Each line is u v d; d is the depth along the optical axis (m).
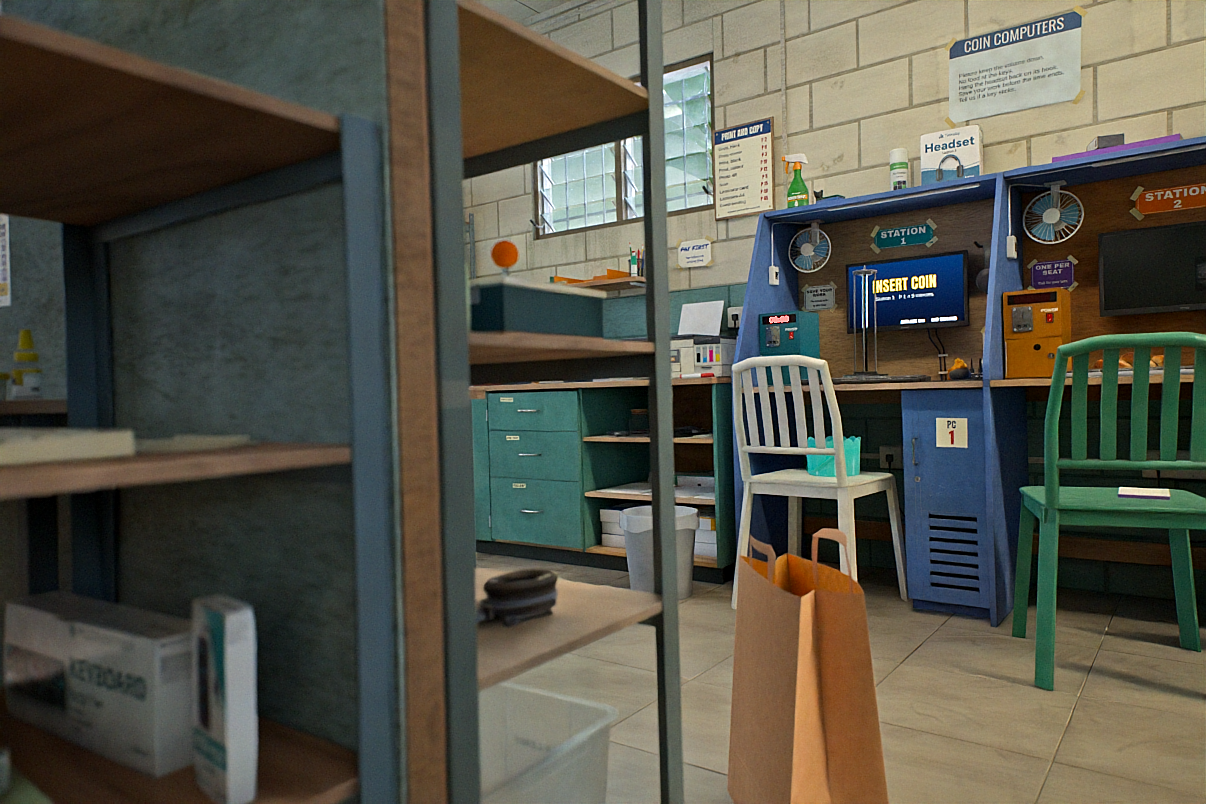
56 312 1.092
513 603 0.958
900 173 3.090
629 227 3.957
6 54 0.516
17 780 0.610
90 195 0.859
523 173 4.357
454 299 0.756
